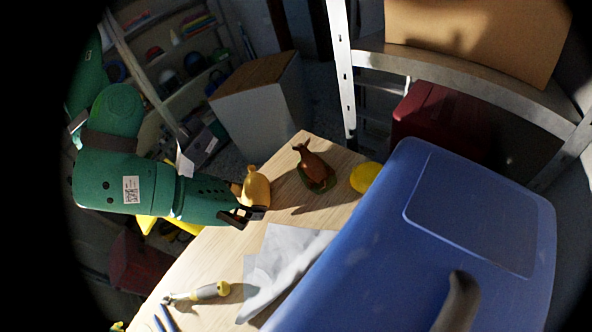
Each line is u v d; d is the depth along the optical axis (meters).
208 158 1.871
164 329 0.173
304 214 0.333
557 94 0.147
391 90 0.977
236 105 1.151
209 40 1.490
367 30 0.891
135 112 0.125
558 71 0.178
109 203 0.092
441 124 0.510
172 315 0.198
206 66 1.433
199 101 1.738
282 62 1.266
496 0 0.123
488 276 0.084
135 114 0.125
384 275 0.103
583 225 0.081
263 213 0.303
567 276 0.076
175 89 1.250
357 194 0.345
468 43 0.196
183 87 1.237
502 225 0.102
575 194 0.111
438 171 0.145
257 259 0.282
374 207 0.136
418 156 0.161
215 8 1.327
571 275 0.070
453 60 0.215
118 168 0.104
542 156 0.224
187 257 0.287
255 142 1.454
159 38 1.016
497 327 0.060
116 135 0.102
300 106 1.511
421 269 0.101
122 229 1.186
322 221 0.319
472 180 0.133
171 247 1.160
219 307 0.223
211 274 0.264
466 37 0.192
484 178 0.131
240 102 1.134
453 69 0.194
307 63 3.336
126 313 0.547
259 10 1.343
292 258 0.279
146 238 1.222
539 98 0.141
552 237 0.080
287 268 0.268
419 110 0.566
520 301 0.064
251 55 1.785
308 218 0.326
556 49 0.101
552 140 0.196
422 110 0.565
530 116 0.152
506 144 0.443
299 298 0.099
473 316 0.061
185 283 0.248
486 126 0.480
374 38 0.315
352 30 0.909
